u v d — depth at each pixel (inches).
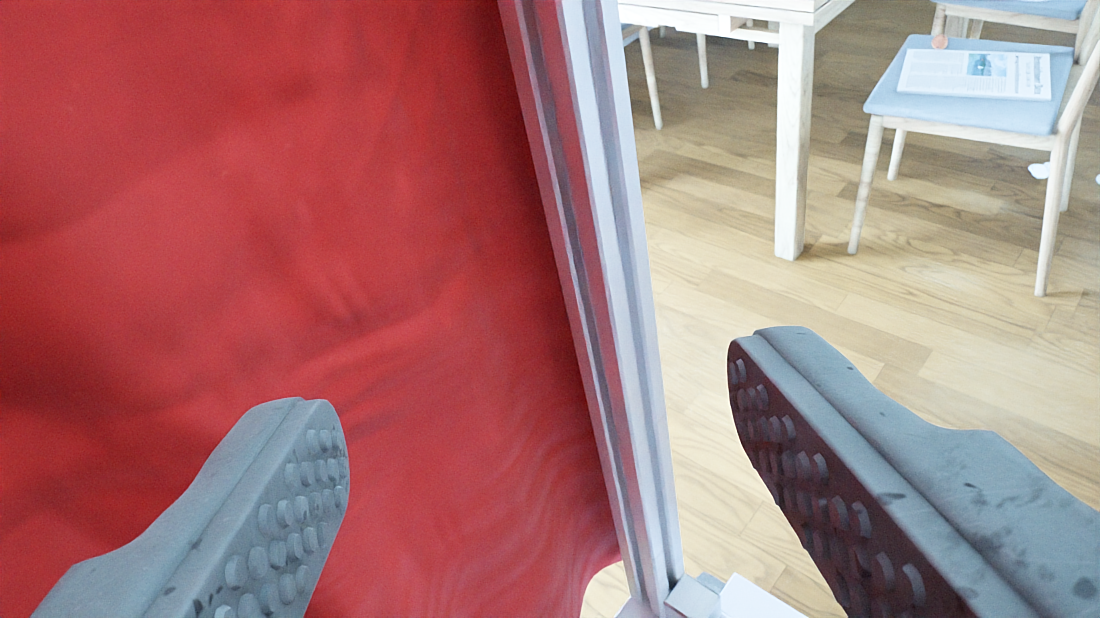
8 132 6.18
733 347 3.73
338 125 9.00
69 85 6.66
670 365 69.75
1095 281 67.71
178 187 7.89
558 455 16.76
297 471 3.14
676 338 72.37
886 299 71.11
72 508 8.51
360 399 11.05
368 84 9.21
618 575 54.37
